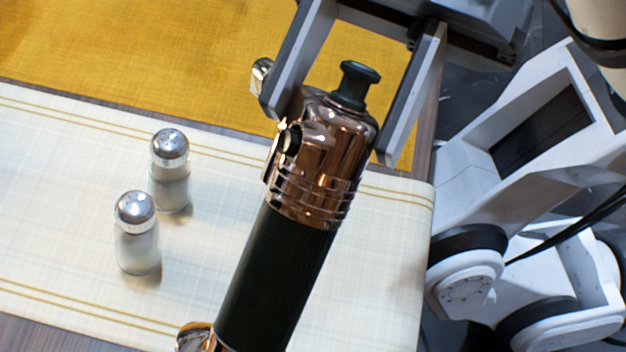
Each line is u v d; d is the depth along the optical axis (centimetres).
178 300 69.6
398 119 32.7
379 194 79.3
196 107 82.5
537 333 122.6
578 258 132.9
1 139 76.7
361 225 77.0
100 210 73.7
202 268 71.8
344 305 71.7
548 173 89.4
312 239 33.5
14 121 78.1
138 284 69.9
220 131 81.2
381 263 74.6
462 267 95.5
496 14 31.9
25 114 78.8
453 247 95.4
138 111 81.2
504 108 94.5
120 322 67.5
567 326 123.3
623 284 129.3
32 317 66.4
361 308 71.7
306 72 36.1
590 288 130.0
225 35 89.1
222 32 89.3
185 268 71.6
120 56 85.1
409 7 33.5
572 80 91.5
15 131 77.4
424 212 78.5
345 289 72.7
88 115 79.8
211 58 86.8
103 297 68.6
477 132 97.3
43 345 65.3
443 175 97.9
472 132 97.0
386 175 80.7
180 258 72.1
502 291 115.7
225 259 72.7
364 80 32.4
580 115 91.5
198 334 38.3
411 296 72.8
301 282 34.3
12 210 72.2
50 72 82.5
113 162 77.0
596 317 124.0
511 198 93.2
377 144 32.7
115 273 70.2
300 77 35.5
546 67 91.9
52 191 74.1
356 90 32.7
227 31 89.5
